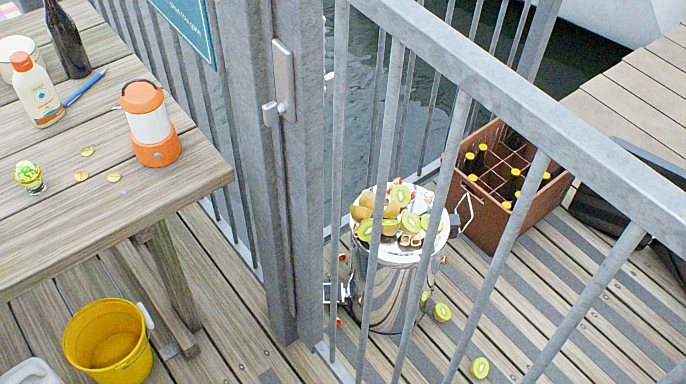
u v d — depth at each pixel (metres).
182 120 1.267
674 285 1.912
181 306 1.628
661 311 1.850
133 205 1.125
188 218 2.031
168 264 1.468
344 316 1.816
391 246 1.482
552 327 1.811
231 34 0.938
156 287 1.784
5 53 1.269
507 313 1.836
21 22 1.463
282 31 0.867
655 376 1.722
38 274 1.039
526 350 1.760
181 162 1.194
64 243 1.069
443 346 1.764
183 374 1.694
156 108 1.082
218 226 1.873
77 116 1.267
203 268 1.910
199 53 1.220
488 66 0.585
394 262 1.461
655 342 1.787
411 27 0.631
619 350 1.782
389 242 1.490
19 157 1.192
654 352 1.765
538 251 1.978
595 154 0.515
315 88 0.922
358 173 3.552
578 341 1.782
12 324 1.775
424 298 1.688
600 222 2.000
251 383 1.681
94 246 1.082
